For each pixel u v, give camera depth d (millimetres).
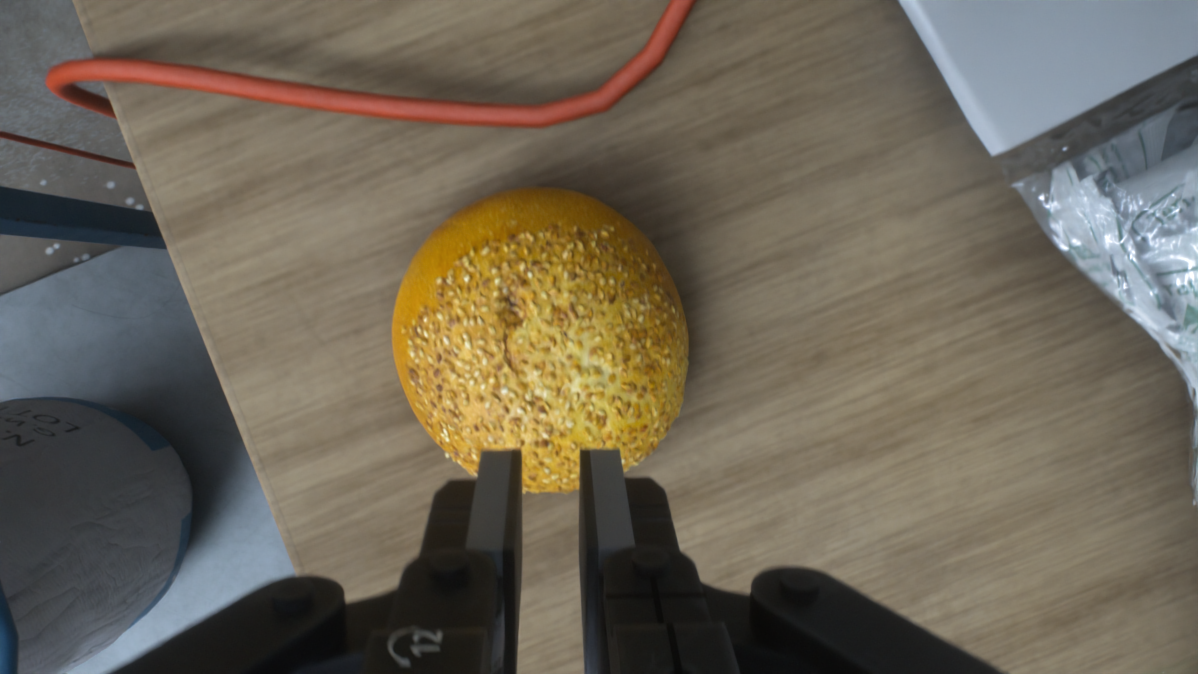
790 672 126
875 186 274
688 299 275
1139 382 275
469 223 250
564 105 263
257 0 273
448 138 274
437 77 273
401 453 276
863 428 275
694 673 105
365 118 274
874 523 276
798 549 276
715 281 274
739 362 275
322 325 275
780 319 275
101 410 980
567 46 273
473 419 243
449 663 106
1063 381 275
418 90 273
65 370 1069
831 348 275
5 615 580
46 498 778
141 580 913
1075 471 275
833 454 276
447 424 247
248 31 273
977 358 275
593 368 239
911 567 276
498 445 244
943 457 276
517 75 273
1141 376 275
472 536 144
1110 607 276
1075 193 245
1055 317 274
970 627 277
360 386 276
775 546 276
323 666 123
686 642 110
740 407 275
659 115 273
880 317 275
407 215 274
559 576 277
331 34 273
